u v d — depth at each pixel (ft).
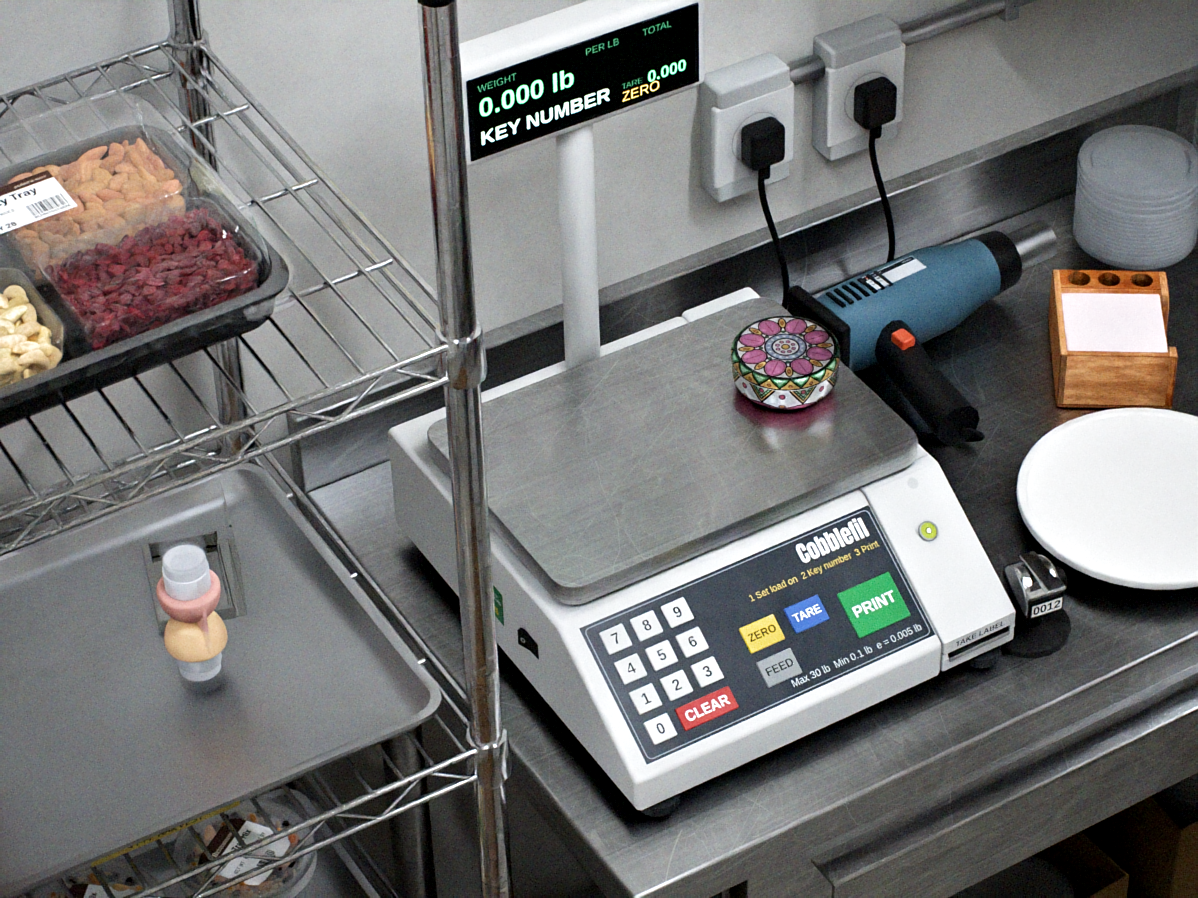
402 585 8.648
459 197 6.568
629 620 7.966
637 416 8.413
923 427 9.112
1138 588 8.559
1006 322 9.484
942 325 9.306
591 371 8.566
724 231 9.370
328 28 8.173
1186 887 10.202
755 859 7.913
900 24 9.271
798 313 9.197
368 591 8.750
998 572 8.625
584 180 8.265
